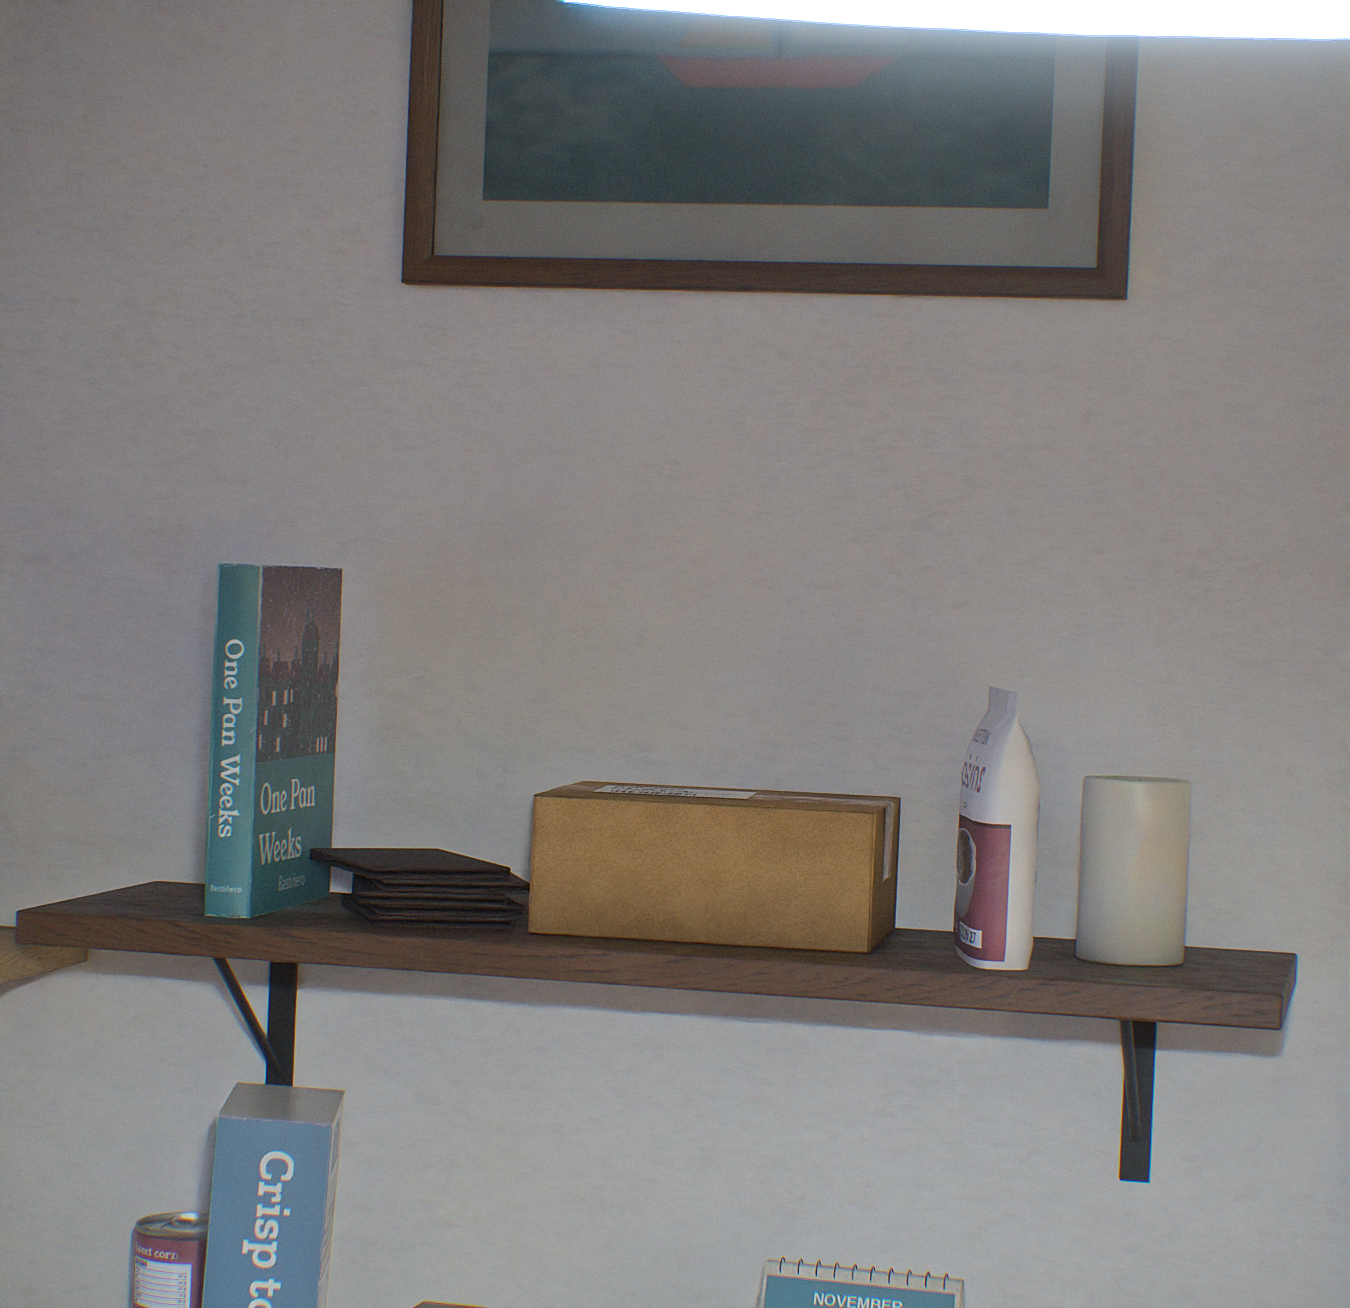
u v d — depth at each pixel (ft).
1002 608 7.241
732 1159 7.393
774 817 6.773
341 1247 7.599
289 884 7.183
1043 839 7.229
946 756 7.274
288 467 7.599
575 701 7.457
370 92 7.542
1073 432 7.202
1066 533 7.208
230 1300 6.911
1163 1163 7.182
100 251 7.693
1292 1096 7.119
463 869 6.981
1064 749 7.216
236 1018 7.647
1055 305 7.206
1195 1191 7.168
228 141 7.620
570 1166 7.476
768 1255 7.379
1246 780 7.131
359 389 7.559
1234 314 7.122
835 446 7.318
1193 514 7.147
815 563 7.332
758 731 7.366
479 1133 7.522
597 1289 7.467
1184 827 6.763
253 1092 7.230
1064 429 7.206
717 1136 7.400
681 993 7.414
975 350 7.246
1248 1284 7.146
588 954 6.648
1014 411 7.229
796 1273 6.957
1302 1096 7.115
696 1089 7.409
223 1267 6.909
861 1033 7.325
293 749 7.167
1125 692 7.185
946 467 7.264
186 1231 7.429
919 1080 7.298
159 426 7.667
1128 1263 7.202
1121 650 7.186
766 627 7.358
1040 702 7.226
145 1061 7.698
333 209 7.566
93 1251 7.734
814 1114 7.351
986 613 7.249
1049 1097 7.235
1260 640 7.120
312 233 7.578
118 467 7.691
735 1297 7.397
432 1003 7.542
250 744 6.933
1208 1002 6.377
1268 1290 7.137
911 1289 6.875
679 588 7.401
